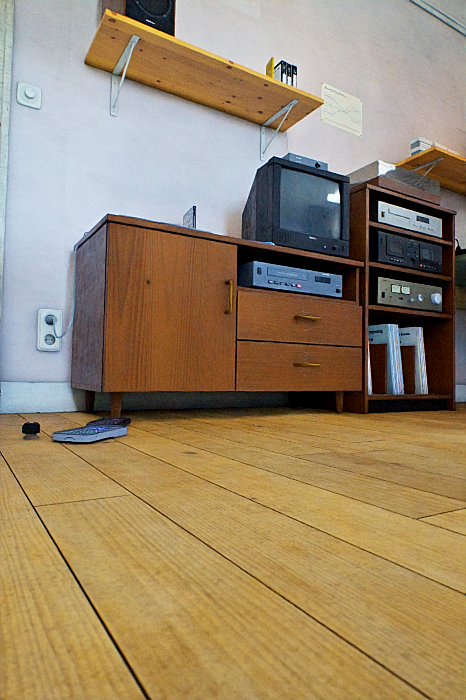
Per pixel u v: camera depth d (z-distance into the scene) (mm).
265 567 385
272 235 1725
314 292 1825
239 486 656
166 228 1481
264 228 1776
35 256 1715
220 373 1571
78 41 1818
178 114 2029
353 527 490
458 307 2896
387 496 618
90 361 1504
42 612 306
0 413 1626
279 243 1736
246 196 2198
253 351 1641
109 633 285
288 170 1781
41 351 1716
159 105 1985
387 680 245
